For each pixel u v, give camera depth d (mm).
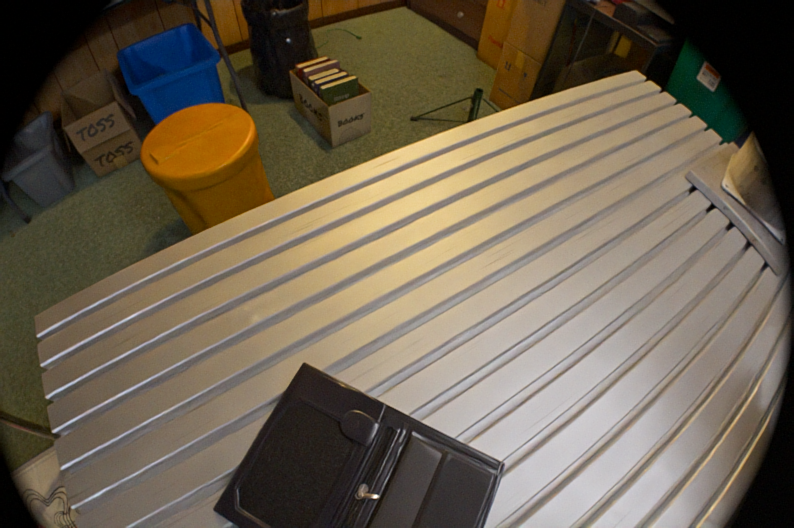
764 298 358
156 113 1395
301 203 394
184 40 1554
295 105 1670
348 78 1419
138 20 1514
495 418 304
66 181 1372
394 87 1798
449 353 318
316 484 259
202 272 349
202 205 1041
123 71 1314
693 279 365
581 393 304
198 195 1004
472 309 339
